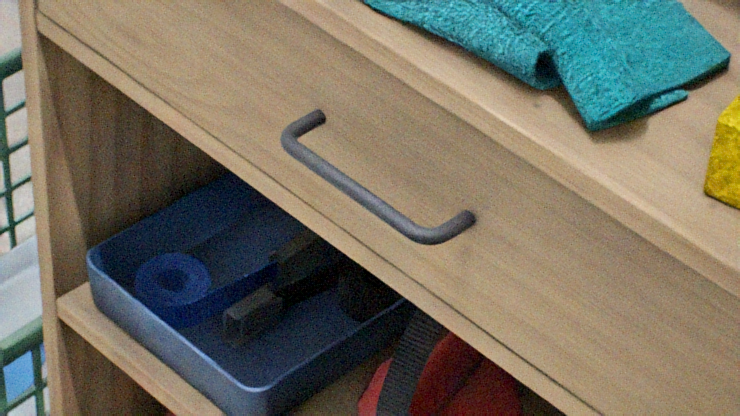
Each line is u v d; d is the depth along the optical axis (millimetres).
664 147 1004
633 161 994
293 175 1202
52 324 1546
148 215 1557
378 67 1091
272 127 1195
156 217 1535
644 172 988
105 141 1472
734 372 989
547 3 1009
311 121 1143
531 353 1106
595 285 1038
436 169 1094
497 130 1022
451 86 1034
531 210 1049
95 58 1316
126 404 1670
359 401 1381
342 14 1077
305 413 1450
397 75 1063
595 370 1070
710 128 1019
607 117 990
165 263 1520
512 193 1054
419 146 1096
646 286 1008
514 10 1017
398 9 1073
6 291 2078
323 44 1119
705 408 1017
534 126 1011
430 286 1149
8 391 1978
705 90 1043
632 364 1045
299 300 1528
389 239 1158
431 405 1312
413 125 1091
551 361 1096
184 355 1440
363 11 1080
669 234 961
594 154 997
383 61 1066
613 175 985
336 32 1086
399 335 1505
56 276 1512
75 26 1314
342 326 1516
